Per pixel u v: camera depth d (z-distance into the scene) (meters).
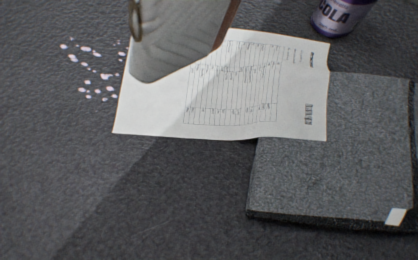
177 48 0.281
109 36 0.578
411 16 0.619
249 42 0.586
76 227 0.483
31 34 0.572
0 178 0.498
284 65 0.538
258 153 0.496
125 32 0.582
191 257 0.478
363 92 0.527
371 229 0.470
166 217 0.493
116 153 0.518
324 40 0.595
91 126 0.529
